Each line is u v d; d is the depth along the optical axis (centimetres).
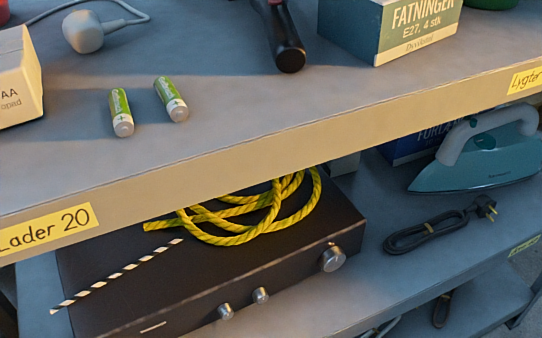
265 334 61.5
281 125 33.5
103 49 42.8
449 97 38.7
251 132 33.0
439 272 68.2
